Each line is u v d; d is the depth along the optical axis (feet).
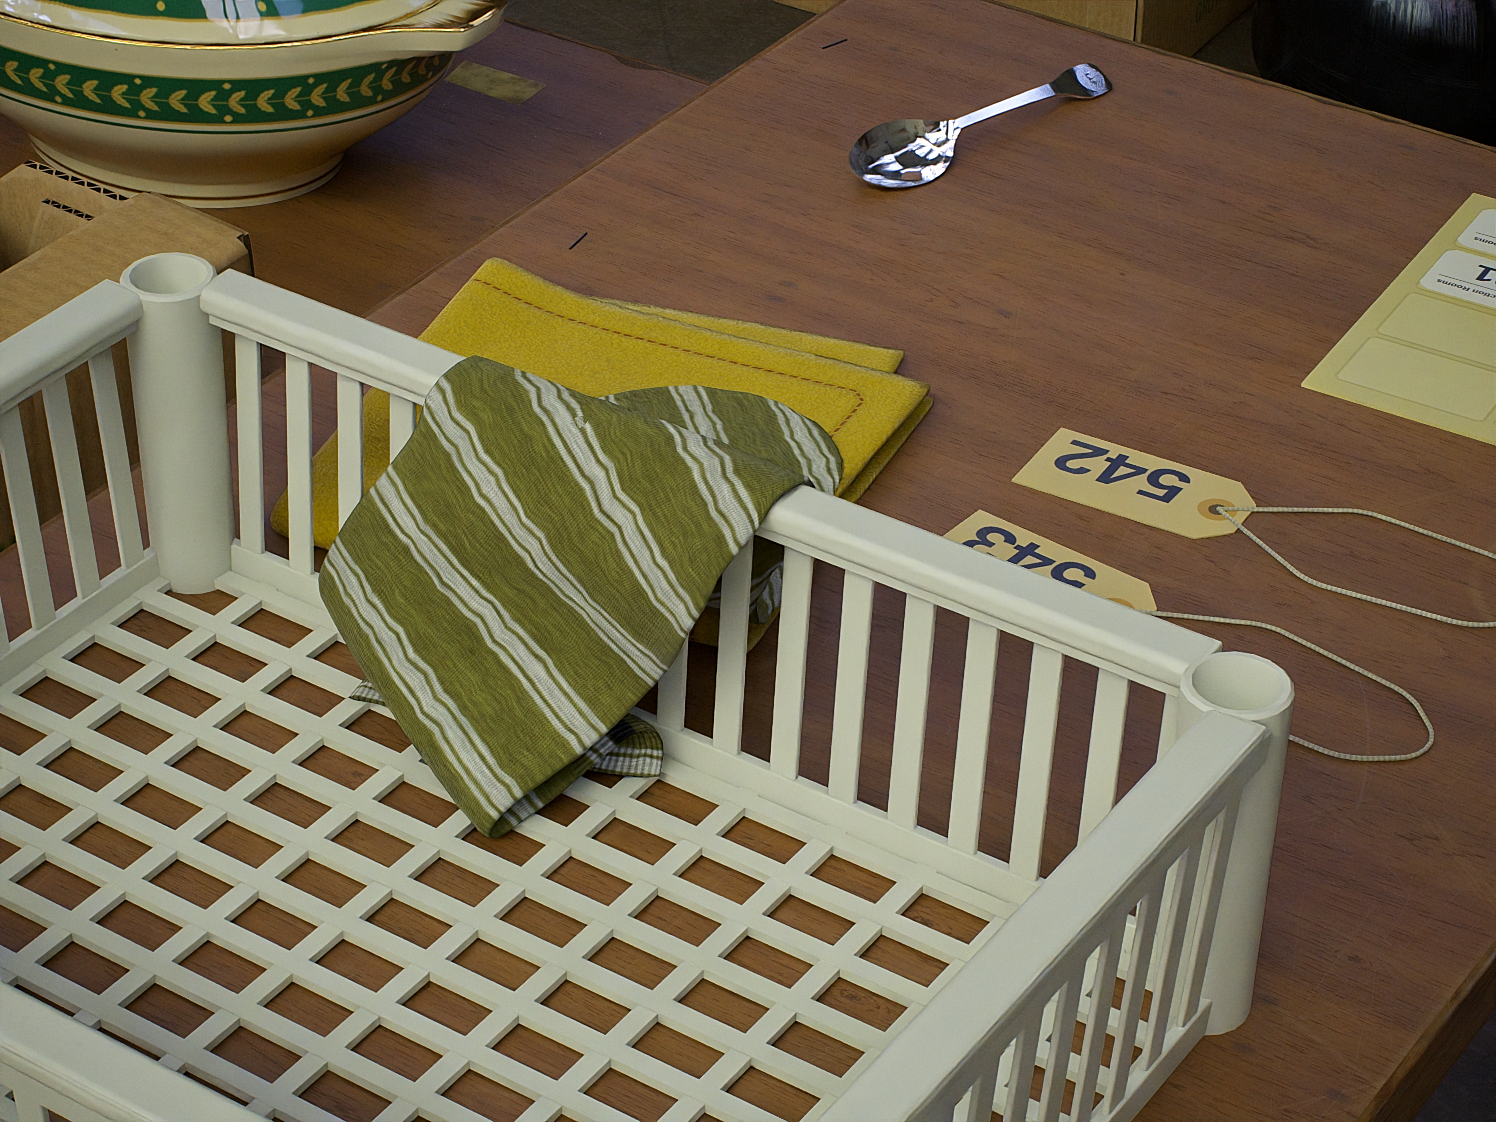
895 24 4.409
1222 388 3.707
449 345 3.667
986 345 3.773
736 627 3.049
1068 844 3.081
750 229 3.974
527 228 3.969
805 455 3.500
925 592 2.874
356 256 4.440
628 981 2.906
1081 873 2.533
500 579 3.060
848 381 3.631
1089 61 4.332
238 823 3.081
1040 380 3.716
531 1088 2.799
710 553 2.923
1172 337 3.792
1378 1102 2.817
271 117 4.310
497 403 3.040
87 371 3.632
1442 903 3.021
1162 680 2.760
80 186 3.905
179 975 2.904
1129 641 2.770
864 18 4.422
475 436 3.044
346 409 3.212
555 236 3.955
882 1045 2.846
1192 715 2.715
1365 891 3.033
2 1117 2.763
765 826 3.096
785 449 3.511
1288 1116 2.803
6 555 3.424
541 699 3.062
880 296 3.855
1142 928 2.627
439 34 4.283
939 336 3.787
